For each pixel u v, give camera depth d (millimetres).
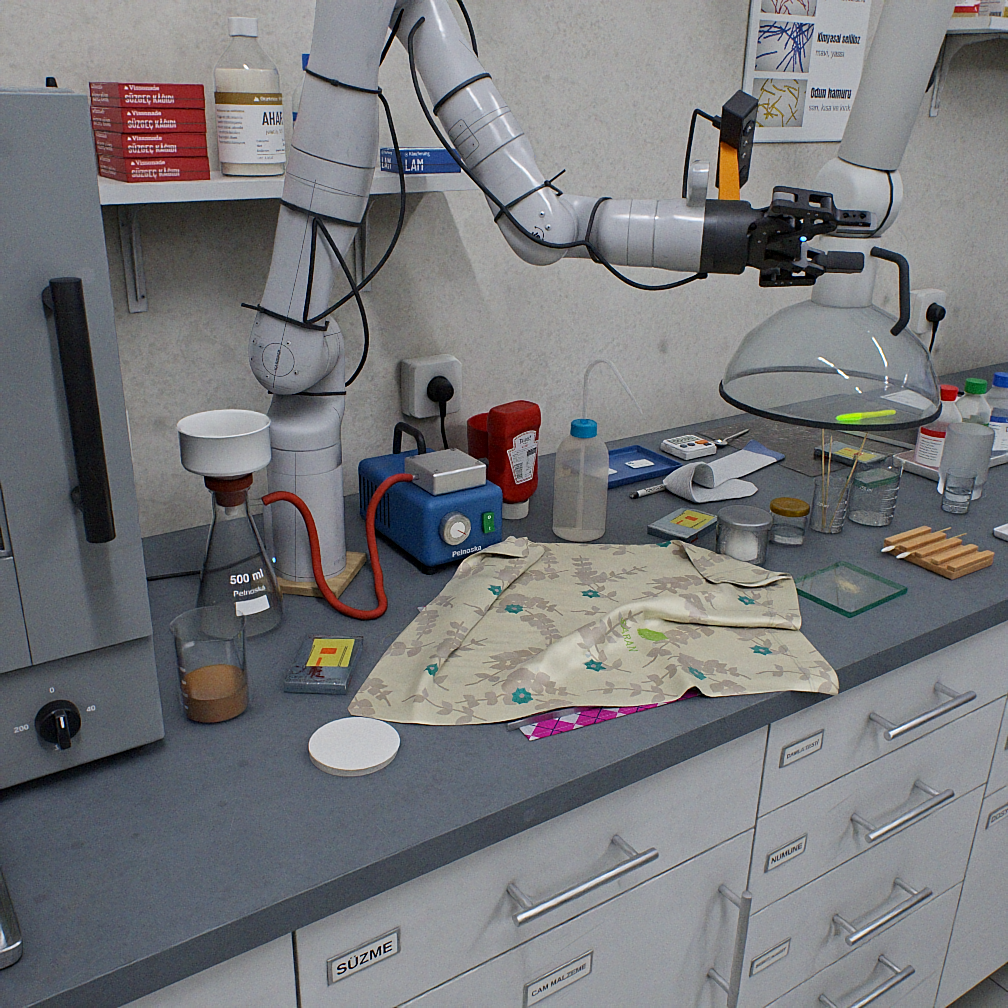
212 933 772
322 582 1233
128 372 1345
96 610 874
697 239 1049
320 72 1044
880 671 1191
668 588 1309
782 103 1823
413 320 1556
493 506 1345
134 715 937
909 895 1477
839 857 1323
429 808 905
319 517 1255
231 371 1423
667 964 1177
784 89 1815
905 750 1329
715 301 1897
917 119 2045
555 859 1002
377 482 1391
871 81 1184
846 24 1848
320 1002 887
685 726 1030
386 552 1399
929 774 1389
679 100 1701
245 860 840
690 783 1087
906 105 1181
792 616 1222
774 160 1865
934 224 2183
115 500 853
